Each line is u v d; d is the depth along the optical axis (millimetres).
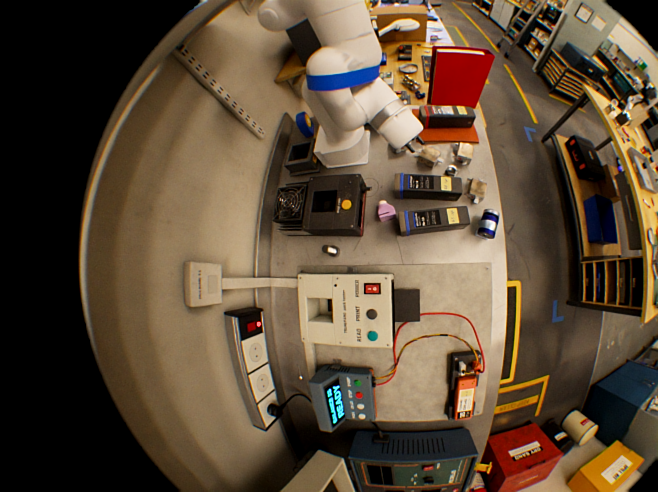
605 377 1167
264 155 441
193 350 198
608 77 1346
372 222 493
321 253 489
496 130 1472
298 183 447
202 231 259
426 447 354
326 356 452
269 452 279
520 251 1367
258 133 375
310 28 225
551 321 1304
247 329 336
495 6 1314
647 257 488
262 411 297
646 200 516
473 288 460
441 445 357
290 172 501
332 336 368
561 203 1394
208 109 188
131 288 78
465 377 409
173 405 90
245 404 284
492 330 459
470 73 472
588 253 1149
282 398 433
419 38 716
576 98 1387
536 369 1267
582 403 1174
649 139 1445
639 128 1536
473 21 1795
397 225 490
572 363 1249
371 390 401
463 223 430
